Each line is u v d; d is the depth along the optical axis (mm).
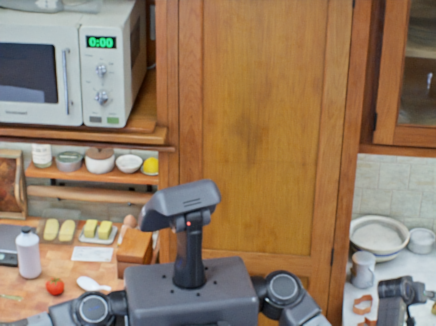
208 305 2150
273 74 2587
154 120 2684
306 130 2658
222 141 2701
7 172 3234
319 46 2534
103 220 3307
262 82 2601
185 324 2157
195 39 2551
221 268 2266
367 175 3123
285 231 2825
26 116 2624
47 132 2651
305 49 2542
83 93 2575
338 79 2566
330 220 2782
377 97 2639
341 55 2532
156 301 2151
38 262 2976
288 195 2765
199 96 2631
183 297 2166
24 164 3230
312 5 2481
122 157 3141
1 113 2627
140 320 2127
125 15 2559
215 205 2220
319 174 2712
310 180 2734
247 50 2560
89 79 2553
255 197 2779
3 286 2956
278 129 2665
